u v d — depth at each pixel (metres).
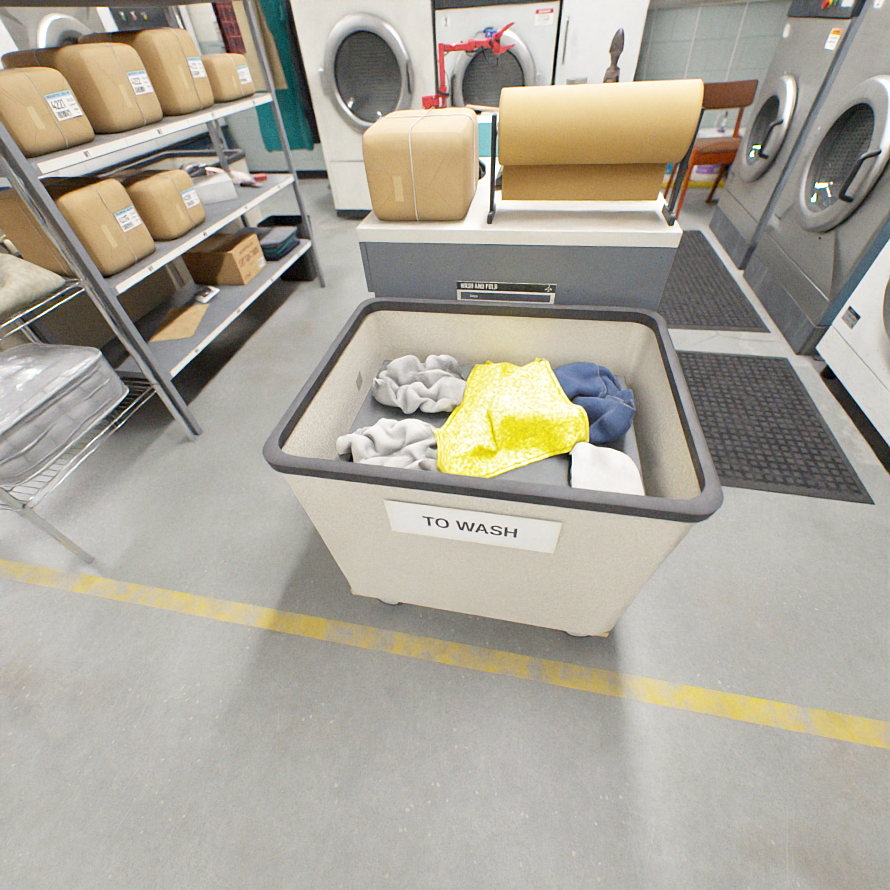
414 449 0.880
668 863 0.873
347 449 0.904
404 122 0.984
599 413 0.922
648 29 3.576
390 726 1.068
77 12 3.056
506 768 0.997
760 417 1.761
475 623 1.238
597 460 0.860
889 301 1.497
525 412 0.905
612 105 0.826
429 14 2.769
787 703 1.058
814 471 1.549
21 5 1.405
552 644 1.186
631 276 1.021
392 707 1.098
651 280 1.019
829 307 1.889
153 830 0.952
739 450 1.640
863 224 1.718
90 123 1.438
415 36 2.859
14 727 1.112
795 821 0.907
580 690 1.102
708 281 2.627
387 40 2.863
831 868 0.856
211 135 2.333
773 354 2.079
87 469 1.772
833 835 0.889
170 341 1.854
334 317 2.579
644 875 0.863
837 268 1.839
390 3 2.767
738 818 0.915
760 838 0.891
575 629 1.046
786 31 2.440
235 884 0.885
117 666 1.207
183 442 1.858
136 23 3.475
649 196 1.028
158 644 1.244
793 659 1.127
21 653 1.247
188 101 1.695
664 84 0.815
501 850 0.900
